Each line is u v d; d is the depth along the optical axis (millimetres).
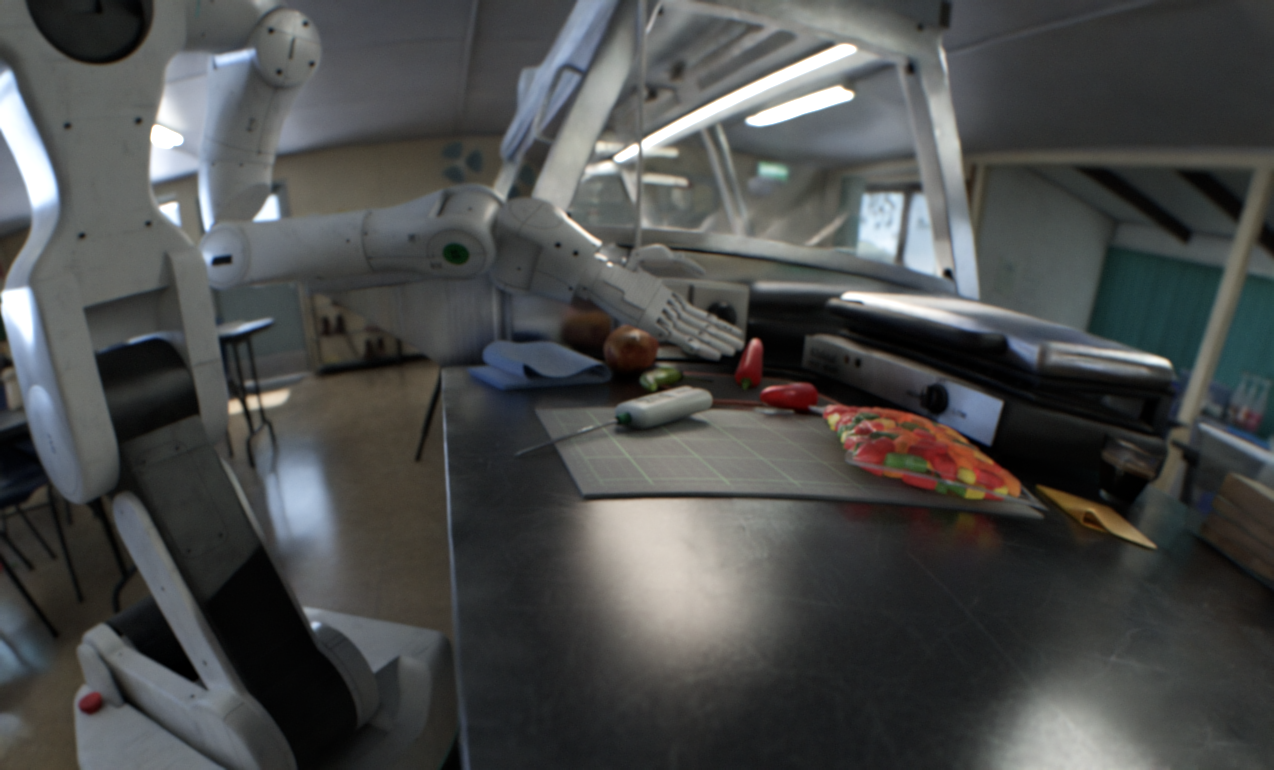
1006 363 441
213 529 615
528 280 581
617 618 238
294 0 1413
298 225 534
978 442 468
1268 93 834
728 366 771
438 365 5340
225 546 628
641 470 370
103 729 770
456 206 512
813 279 715
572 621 236
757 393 600
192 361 540
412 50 2148
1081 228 3066
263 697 677
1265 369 2277
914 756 180
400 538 2097
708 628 233
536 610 243
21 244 3811
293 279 591
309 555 2033
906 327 485
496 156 4350
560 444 415
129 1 259
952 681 210
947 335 439
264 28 353
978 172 2899
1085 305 3554
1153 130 1474
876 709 197
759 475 370
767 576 267
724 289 690
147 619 836
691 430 454
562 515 317
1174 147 1527
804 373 780
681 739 186
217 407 597
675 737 187
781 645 225
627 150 1488
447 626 1644
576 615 240
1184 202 2071
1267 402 2354
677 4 444
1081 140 1946
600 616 239
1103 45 1047
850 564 280
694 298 698
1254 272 2087
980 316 485
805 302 740
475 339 783
